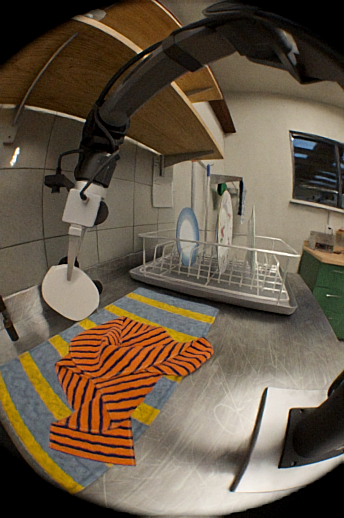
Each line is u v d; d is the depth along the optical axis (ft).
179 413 0.384
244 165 5.247
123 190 1.473
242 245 6.028
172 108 0.827
